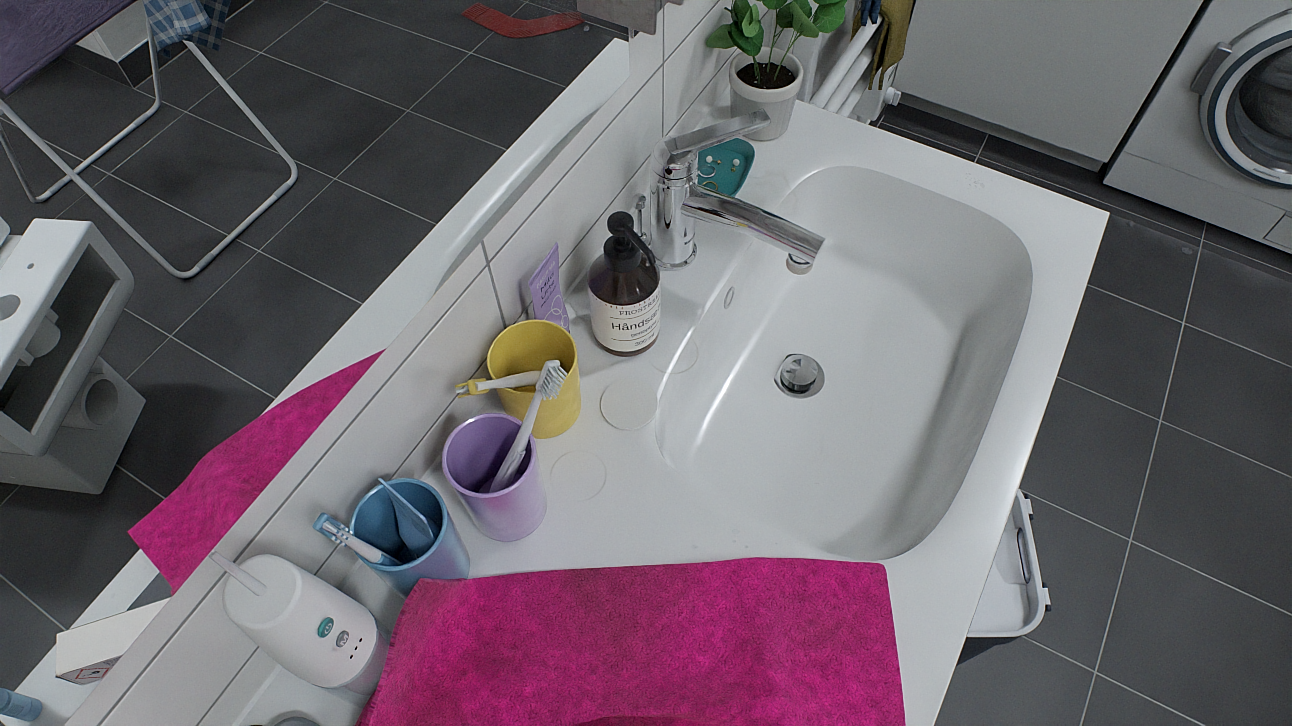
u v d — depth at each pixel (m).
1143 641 1.466
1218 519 1.592
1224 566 1.539
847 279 0.995
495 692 0.609
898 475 0.851
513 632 0.646
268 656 0.622
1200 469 1.653
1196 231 2.011
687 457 0.859
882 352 0.941
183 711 0.551
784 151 0.952
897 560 0.684
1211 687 1.417
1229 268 1.944
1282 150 1.800
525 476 0.615
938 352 0.935
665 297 0.838
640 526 0.703
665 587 0.669
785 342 0.950
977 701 1.418
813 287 0.990
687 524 0.703
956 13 1.920
